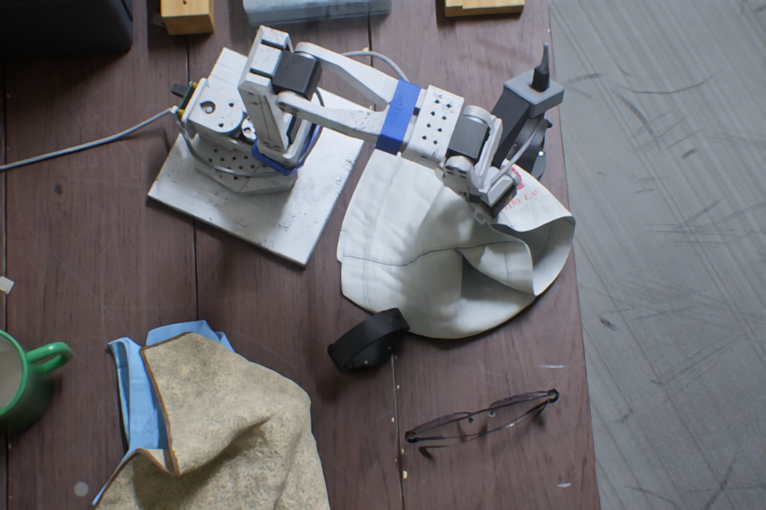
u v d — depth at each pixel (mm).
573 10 2124
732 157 2068
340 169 1260
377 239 1254
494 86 1291
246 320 1240
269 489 1162
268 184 1242
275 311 1242
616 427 1974
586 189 2057
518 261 1197
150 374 1197
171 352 1207
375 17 1308
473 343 1234
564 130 2079
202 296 1246
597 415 1978
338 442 1214
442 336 1220
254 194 1253
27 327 1240
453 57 1298
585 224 2045
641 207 2050
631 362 1996
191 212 1251
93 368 1231
